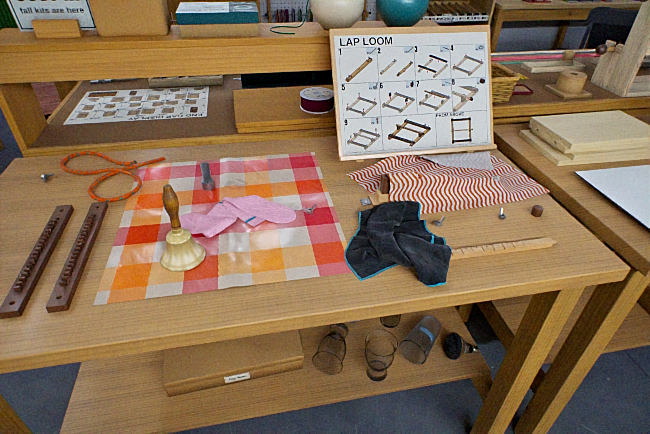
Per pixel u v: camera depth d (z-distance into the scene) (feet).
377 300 2.341
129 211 2.961
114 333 2.122
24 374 4.983
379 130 3.554
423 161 3.648
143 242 2.691
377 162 3.566
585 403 4.847
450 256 2.564
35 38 3.332
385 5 3.712
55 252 2.601
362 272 2.508
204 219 2.879
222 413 3.699
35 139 3.810
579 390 4.978
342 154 3.518
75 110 4.375
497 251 2.670
